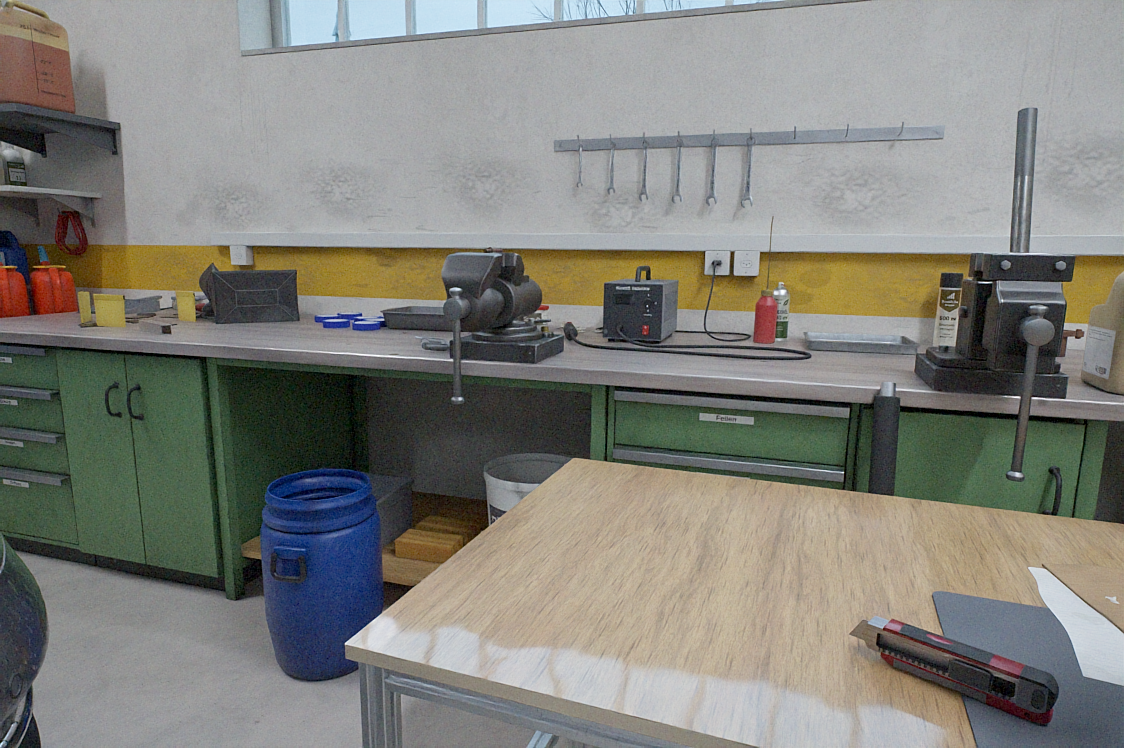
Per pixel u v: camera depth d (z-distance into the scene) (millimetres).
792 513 1216
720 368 1781
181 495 2305
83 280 3459
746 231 2458
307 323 2707
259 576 2510
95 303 2511
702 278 2533
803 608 894
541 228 2687
